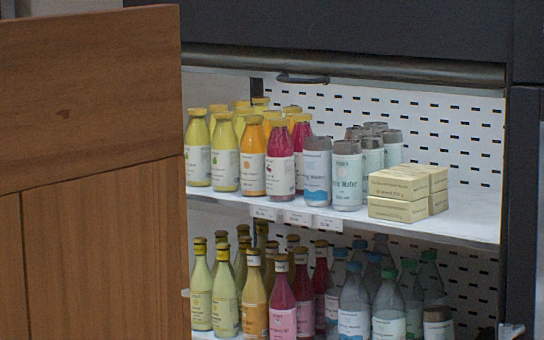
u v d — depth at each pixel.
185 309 1.008
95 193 0.916
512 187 1.912
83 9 3.605
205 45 2.434
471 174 2.549
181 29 2.437
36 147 0.865
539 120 1.864
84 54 0.891
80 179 0.902
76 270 0.909
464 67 2.063
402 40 2.114
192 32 2.419
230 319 2.605
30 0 3.750
